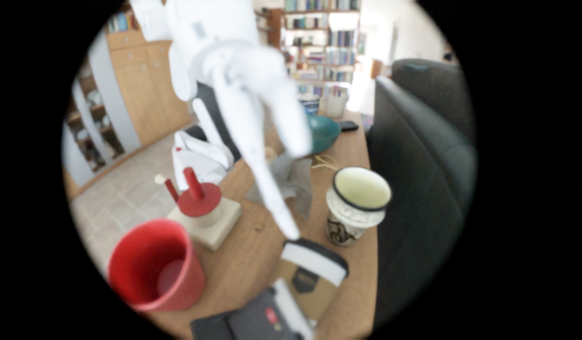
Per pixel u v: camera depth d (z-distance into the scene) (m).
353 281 0.186
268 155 0.412
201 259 0.223
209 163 0.841
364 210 0.164
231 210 0.269
